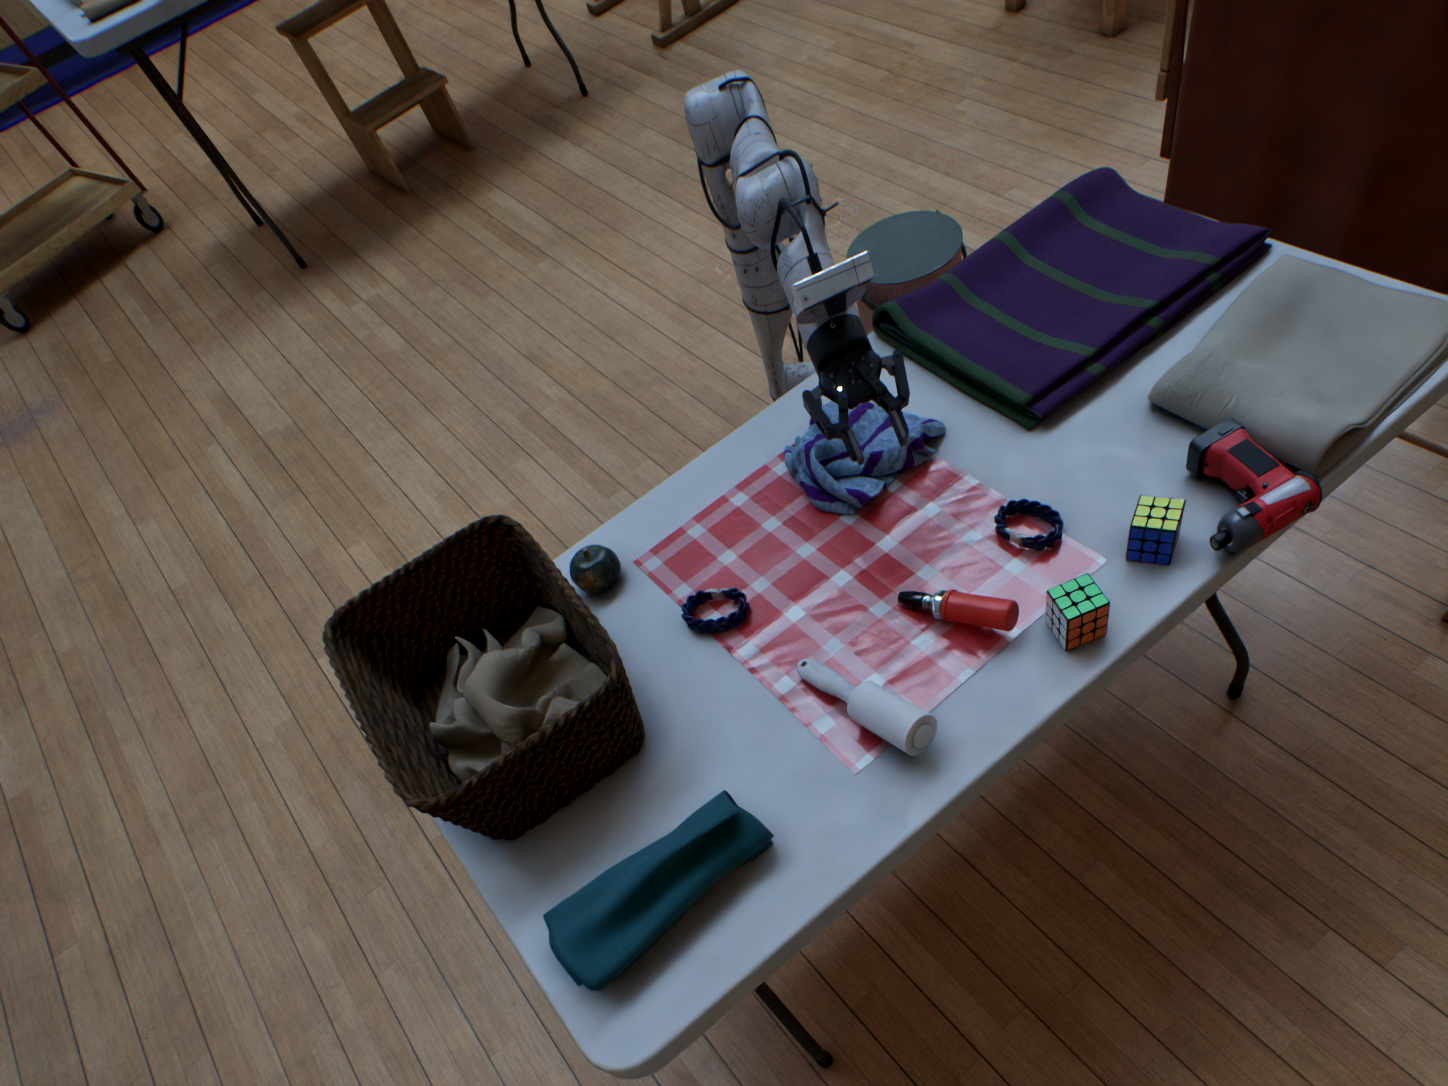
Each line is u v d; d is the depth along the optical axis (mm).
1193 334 1211
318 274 3464
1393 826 1578
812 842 951
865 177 3001
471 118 3861
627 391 2697
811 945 1699
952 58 3251
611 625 1172
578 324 2934
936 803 943
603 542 1256
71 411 3307
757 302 1372
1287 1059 1432
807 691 1050
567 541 2418
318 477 2811
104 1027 1949
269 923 1995
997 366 1212
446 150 3763
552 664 1124
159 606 2648
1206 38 1439
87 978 2024
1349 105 1346
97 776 2343
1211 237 1250
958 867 1714
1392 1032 1419
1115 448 1139
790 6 3734
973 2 3410
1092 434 1159
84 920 2110
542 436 2676
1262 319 1149
